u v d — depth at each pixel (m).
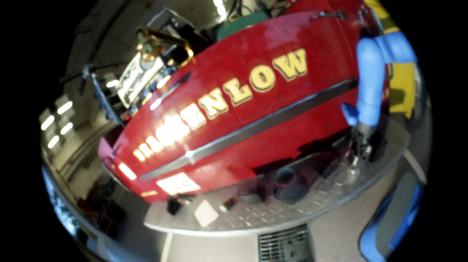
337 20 0.166
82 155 3.892
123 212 1.774
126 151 0.492
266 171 0.510
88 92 3.258
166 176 0.568
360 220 0.341
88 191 3.226
